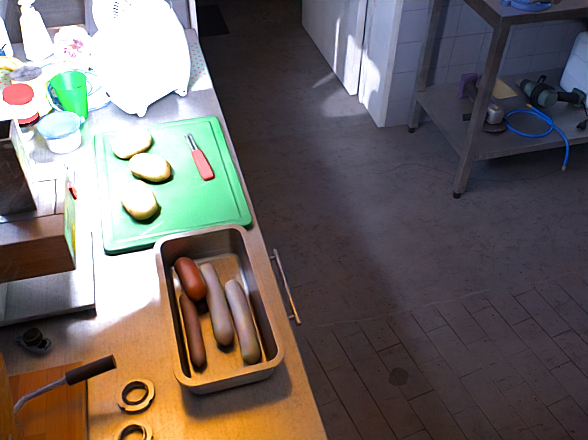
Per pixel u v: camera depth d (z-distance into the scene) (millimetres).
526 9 2063
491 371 2035
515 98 2807
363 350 2089
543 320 2189
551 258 2409
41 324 1058
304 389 973
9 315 1042
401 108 2984
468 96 2801
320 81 3349
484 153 2506
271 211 2587
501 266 2375
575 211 2609
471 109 2737
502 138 2581
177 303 1093
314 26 3589
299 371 996
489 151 2514
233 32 3750
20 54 1734
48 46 1715
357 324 2167
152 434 906
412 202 2639
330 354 2075
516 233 2509
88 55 1693
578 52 2720
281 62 3493
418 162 2841
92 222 1243
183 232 1134
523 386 1995
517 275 2343
